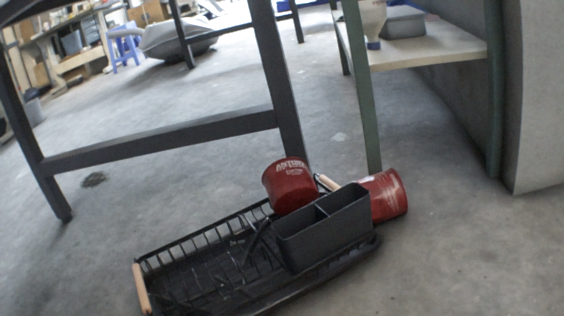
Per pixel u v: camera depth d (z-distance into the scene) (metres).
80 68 3.807
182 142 0.840
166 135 0.831
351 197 0.645
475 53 0.653
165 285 0.685
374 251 0.664
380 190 0.687
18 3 0.652
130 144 0.845
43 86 3.976
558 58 0.530
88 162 0.875
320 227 0.565
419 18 0.791
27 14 0.855
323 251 0.589
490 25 0.595
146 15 5.013
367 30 0.743
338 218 0.577
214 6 5.828
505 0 0.547
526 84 0.565
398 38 0.817
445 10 0.919
